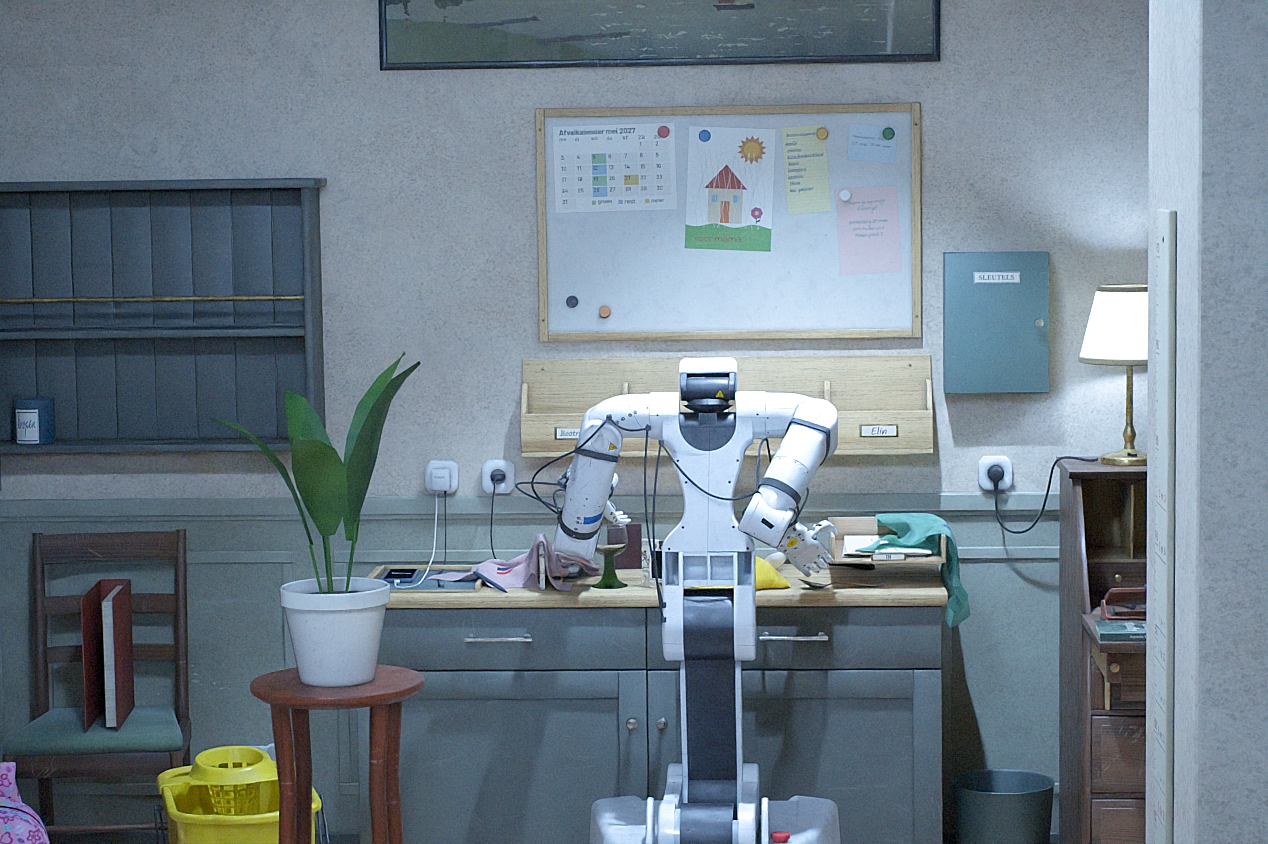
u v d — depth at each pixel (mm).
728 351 6579
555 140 6540
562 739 6233
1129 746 6079
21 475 6712
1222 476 2585
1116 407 6538
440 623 6215
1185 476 2657
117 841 6773
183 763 6615
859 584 6230
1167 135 2761
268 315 6628
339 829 6755
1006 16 6460
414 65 6532
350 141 6581
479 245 6588
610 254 6561
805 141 6506
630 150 6532
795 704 6193
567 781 6242
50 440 6595
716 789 5844
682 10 6491
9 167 6637
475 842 6269
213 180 6440
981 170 6500
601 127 6531
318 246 6578
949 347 6473
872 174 6505
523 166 6563
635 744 6217
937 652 6155
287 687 4720
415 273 6604
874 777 6199
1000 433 6560
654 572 5707
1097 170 6484
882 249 6521
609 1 6499
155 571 6717
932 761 6181
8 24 6601
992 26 6464
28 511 6704
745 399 5742
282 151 6593
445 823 6269
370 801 4709
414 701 6244
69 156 6625
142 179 6620
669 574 5837
